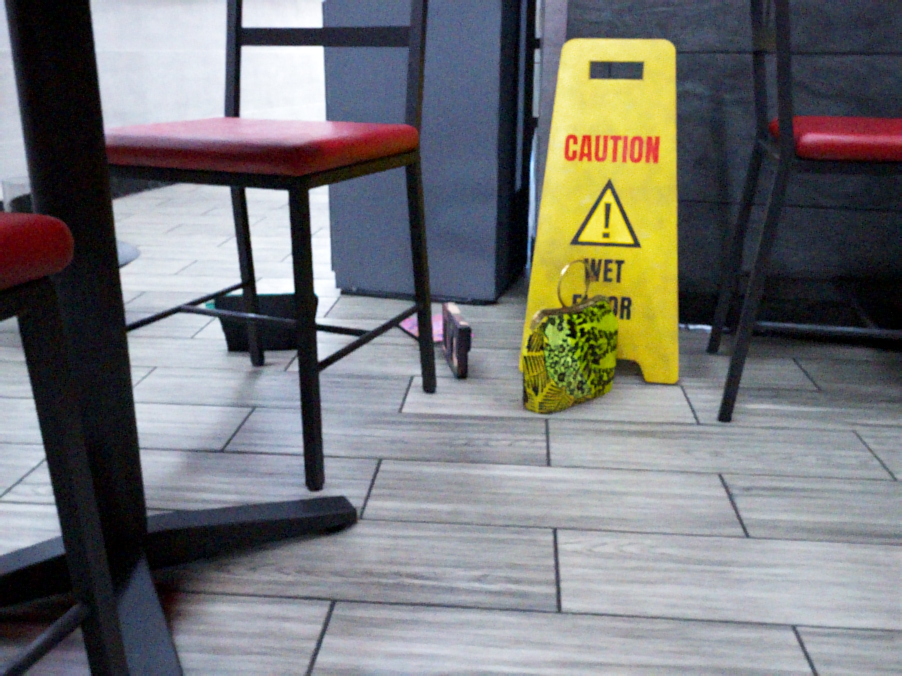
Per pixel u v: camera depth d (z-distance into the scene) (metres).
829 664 0.901
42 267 0.598
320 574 1.050
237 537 1.069
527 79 2.309
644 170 1.652
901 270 1.846
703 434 1.445
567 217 1.680
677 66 1.846
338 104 2.124
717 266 1.944
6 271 0.566
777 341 1.917
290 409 1.533
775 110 1.820
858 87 1.767
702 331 1.979
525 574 1.053
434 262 2.176
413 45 1.408
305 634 0.942
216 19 4.336
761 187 1.871
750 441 1.420
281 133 1.236
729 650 0.921
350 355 1.809
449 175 2.102
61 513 0.673
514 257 2.355
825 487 1.271
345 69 2.094
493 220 2.105
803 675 0.885
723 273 1.945
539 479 1.288
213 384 1.646
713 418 1.509
